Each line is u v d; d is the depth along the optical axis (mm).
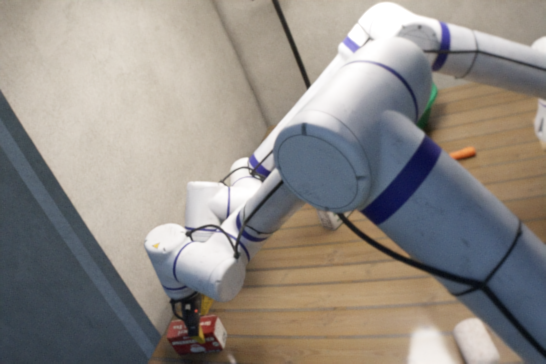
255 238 1018
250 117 2265
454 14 1747
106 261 1352
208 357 1256
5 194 1370
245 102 2249
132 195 1469
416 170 473
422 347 965
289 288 1335
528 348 444
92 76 1410
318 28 2037
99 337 1633
